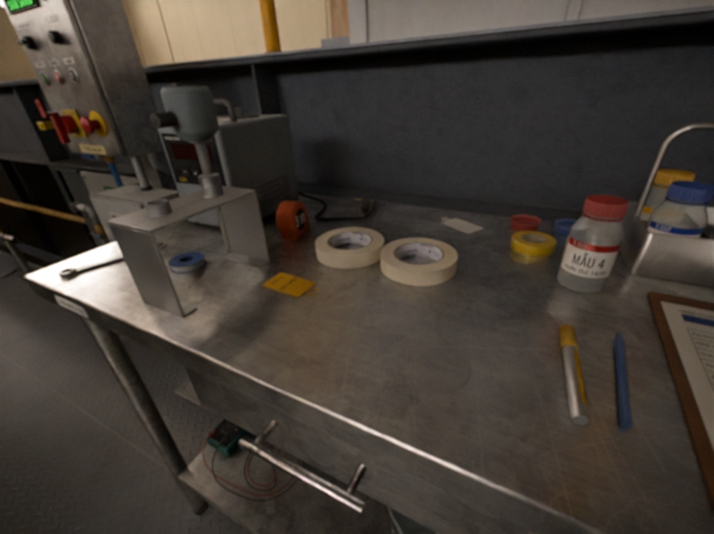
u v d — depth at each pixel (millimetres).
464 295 473
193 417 1308
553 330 401
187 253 605
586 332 395
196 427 1268
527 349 375
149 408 778
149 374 1518
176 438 1232
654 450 269
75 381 1500
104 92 778
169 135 660
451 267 504
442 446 280
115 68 786
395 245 569
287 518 794
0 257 2726
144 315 464
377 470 361
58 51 765
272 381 350
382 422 302
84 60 737
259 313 457
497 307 445
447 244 564
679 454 266
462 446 279
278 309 463
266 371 363
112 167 1301
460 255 581
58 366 1589
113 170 1307
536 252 559
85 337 1772
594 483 250
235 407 462
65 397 1423
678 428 285
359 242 637
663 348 367
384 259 526
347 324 427
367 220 748
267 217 794
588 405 308
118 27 776
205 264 592
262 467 903
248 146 676
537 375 342
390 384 340
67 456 1188
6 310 2033
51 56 785
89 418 1325
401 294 482
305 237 679
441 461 270
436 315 436
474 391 328
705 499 237
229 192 519
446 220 722
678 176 494
